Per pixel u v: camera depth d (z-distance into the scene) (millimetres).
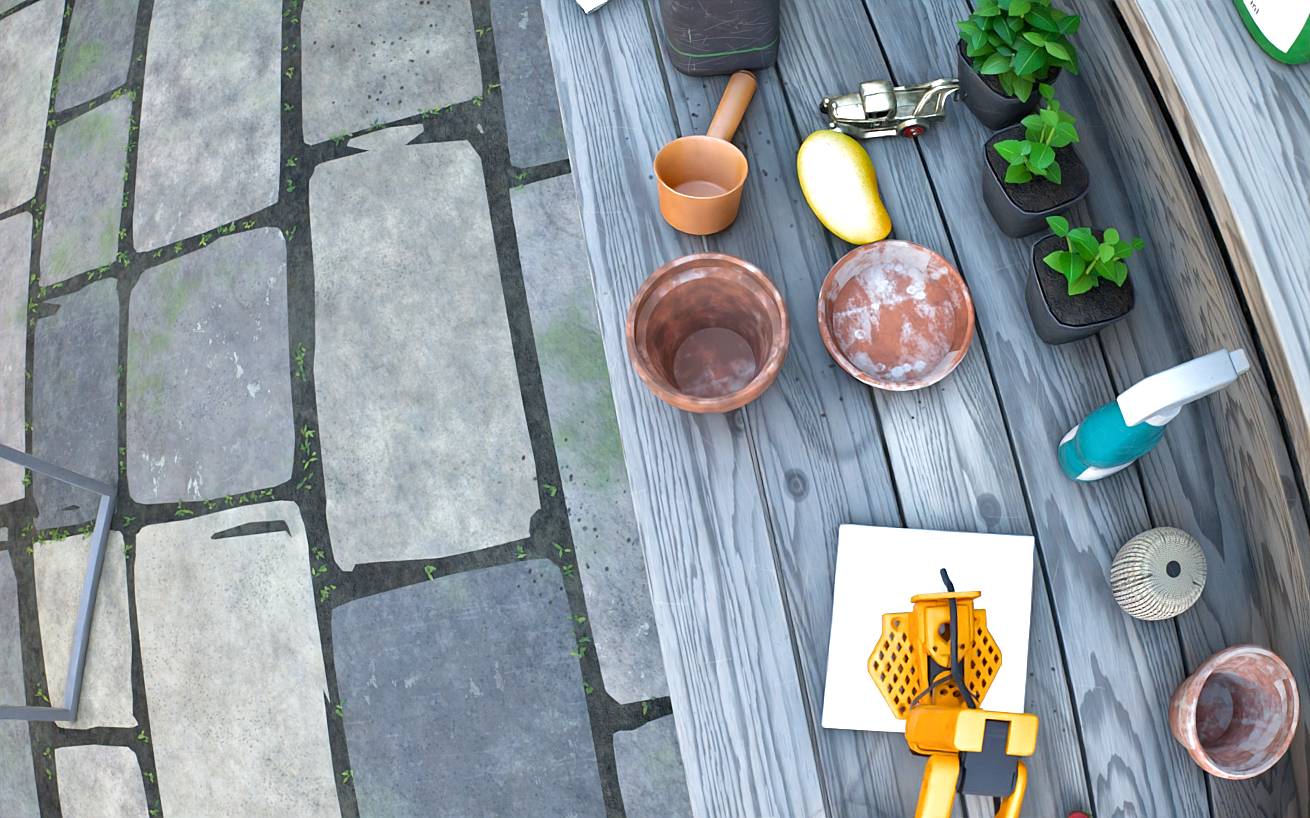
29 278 2050
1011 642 765
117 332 1966
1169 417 646
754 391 761
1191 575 705
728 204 867
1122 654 762
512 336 1837
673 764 1587
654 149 949
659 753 1595
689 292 831
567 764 1608
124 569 1810
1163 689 748
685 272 815
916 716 613
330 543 1771
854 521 827
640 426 874
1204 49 463
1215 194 451
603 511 1723
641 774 1589
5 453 1508
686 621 822
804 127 936
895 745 770
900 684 753
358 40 2091
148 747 1701
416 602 1719
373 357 1862
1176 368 614
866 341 862
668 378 842
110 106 2160
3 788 1709
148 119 2124
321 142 2024
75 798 1686
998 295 865
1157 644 760
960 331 844
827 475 841
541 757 1616
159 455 1868
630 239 925
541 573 1706
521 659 1668
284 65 2104
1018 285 865
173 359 1925
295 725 1682
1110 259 743
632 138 956
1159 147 795
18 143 2183
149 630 1767
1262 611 751
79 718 1734
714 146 895
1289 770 706
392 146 1994
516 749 1625
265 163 2029
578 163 956
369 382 1849
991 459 825
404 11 2097
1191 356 824
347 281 1916
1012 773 516
